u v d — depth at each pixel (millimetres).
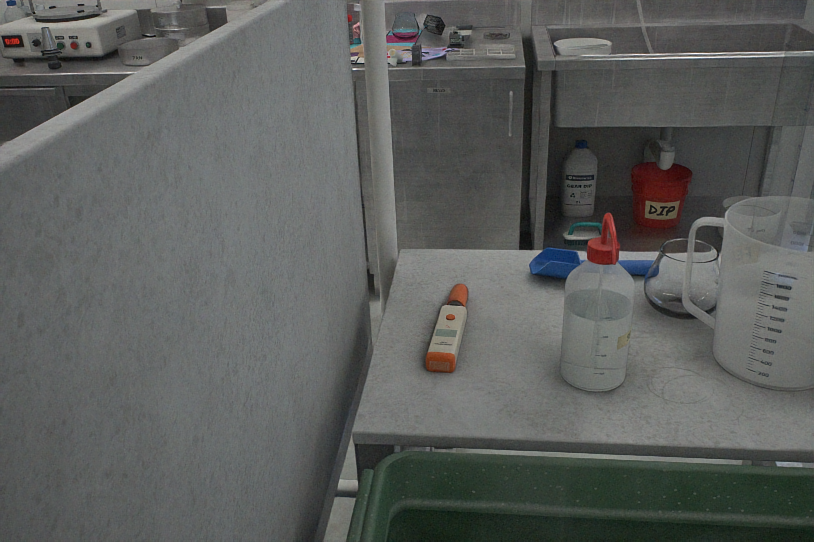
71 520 366
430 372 883
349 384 1070
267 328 678
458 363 897
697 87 2379
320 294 883
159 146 455
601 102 2436
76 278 367
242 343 611
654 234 2797
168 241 470
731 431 770
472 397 838
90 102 400
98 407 389
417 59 2314
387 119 1104
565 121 2480
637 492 759
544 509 784
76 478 370
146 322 442
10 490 319
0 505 313
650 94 2406
